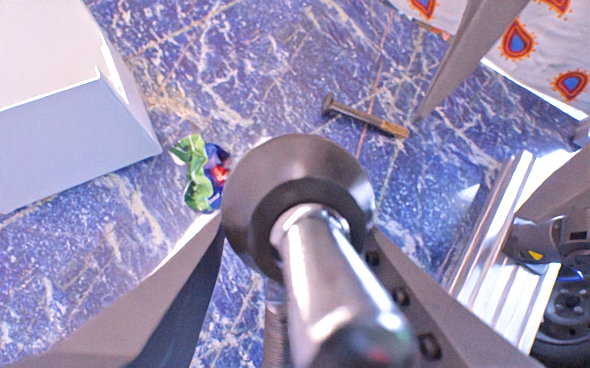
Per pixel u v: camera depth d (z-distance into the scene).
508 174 0.451
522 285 0.389
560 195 0.073
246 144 0.460
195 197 0.413
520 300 0.383
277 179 0.074
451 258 0.434
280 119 0.478
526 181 0.437
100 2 0.518
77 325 0.369
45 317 0.368
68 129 0.312
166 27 0.514
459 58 0.070
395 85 0.517
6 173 0.328
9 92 0.404
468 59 0.069
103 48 0.363
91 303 0.378
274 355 0.117
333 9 0.557
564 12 0.423
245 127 0.469
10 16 0.323
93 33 0.385
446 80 0.072
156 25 0.513
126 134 0.365
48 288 0.378
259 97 0.487
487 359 0.054
